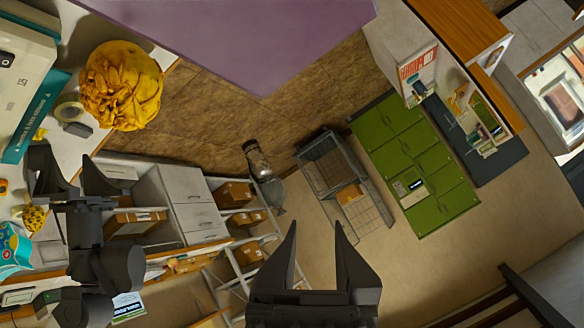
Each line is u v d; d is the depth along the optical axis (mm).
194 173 2708
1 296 999
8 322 1179
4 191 483
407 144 3611
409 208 3513
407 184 3557
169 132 2251
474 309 3050
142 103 371
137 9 191
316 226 4469
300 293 169
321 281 4328
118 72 338
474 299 3409
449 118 2290
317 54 366
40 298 1234
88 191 445
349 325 160
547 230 3126
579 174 3091
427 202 3430
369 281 176
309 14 292
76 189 340
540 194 3226
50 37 270
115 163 2009
